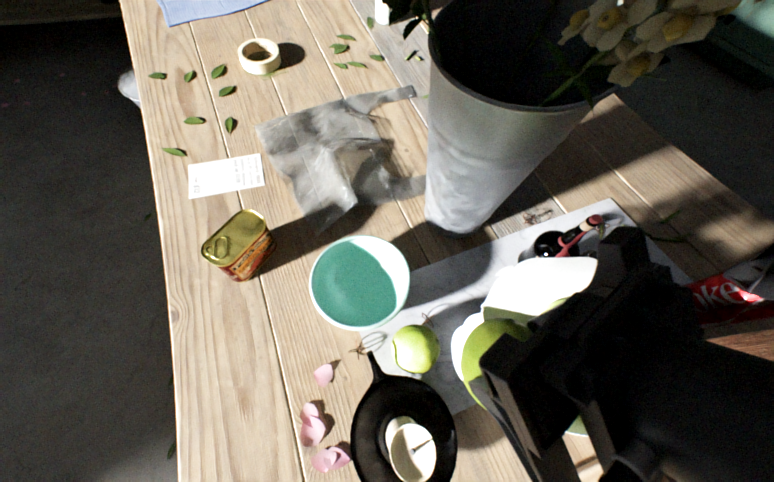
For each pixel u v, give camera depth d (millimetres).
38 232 1623
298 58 850
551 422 153
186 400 484
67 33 2292
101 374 1338
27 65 2140
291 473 445
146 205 1700
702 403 129
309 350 514
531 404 145
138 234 1622
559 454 170
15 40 2235
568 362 139
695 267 588
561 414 160
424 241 606
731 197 654
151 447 1228
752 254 600
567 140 724
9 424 1274
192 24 899
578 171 685
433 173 481
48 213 1671
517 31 426
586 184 669
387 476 417
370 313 519
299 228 617
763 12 1950
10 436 1258
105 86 2087
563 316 152
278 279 569
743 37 2023
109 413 1278
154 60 830
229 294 556
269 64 807
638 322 150
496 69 464
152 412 1276
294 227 618
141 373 1337
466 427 470
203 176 671
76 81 2097
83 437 1248
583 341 139
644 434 141
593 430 149
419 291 558
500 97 450
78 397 1305
